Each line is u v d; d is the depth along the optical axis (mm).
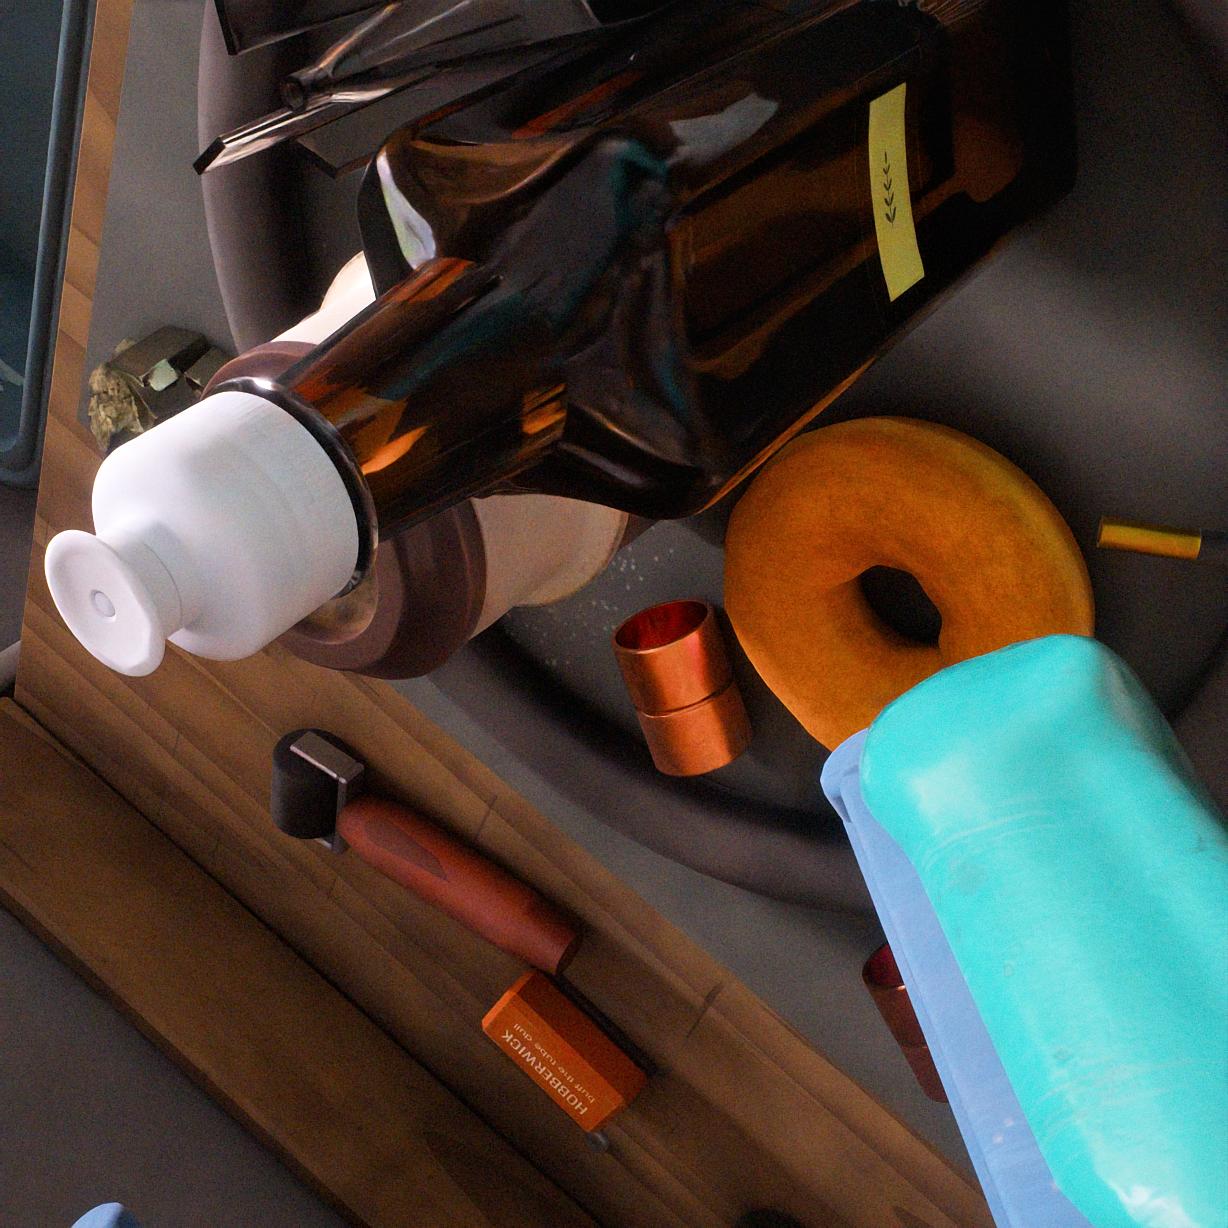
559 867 626
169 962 739
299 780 644
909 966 58
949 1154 579
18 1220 673
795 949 571
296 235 524
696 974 612
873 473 416
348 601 407
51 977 740
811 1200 641
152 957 737
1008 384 422
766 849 525
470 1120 740
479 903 625
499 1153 736
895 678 451
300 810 654
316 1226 712
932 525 411
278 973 753
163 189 560
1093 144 380
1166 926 52
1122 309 395
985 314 416
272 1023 737
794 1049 602
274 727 686
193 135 539
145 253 581
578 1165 722
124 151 561
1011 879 57
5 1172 683
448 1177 721
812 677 458
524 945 620
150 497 213
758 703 524
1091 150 381
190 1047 718
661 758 513
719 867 540
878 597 477
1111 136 377
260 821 728
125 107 550
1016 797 61
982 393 427
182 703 716
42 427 784
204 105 501
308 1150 708
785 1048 605
